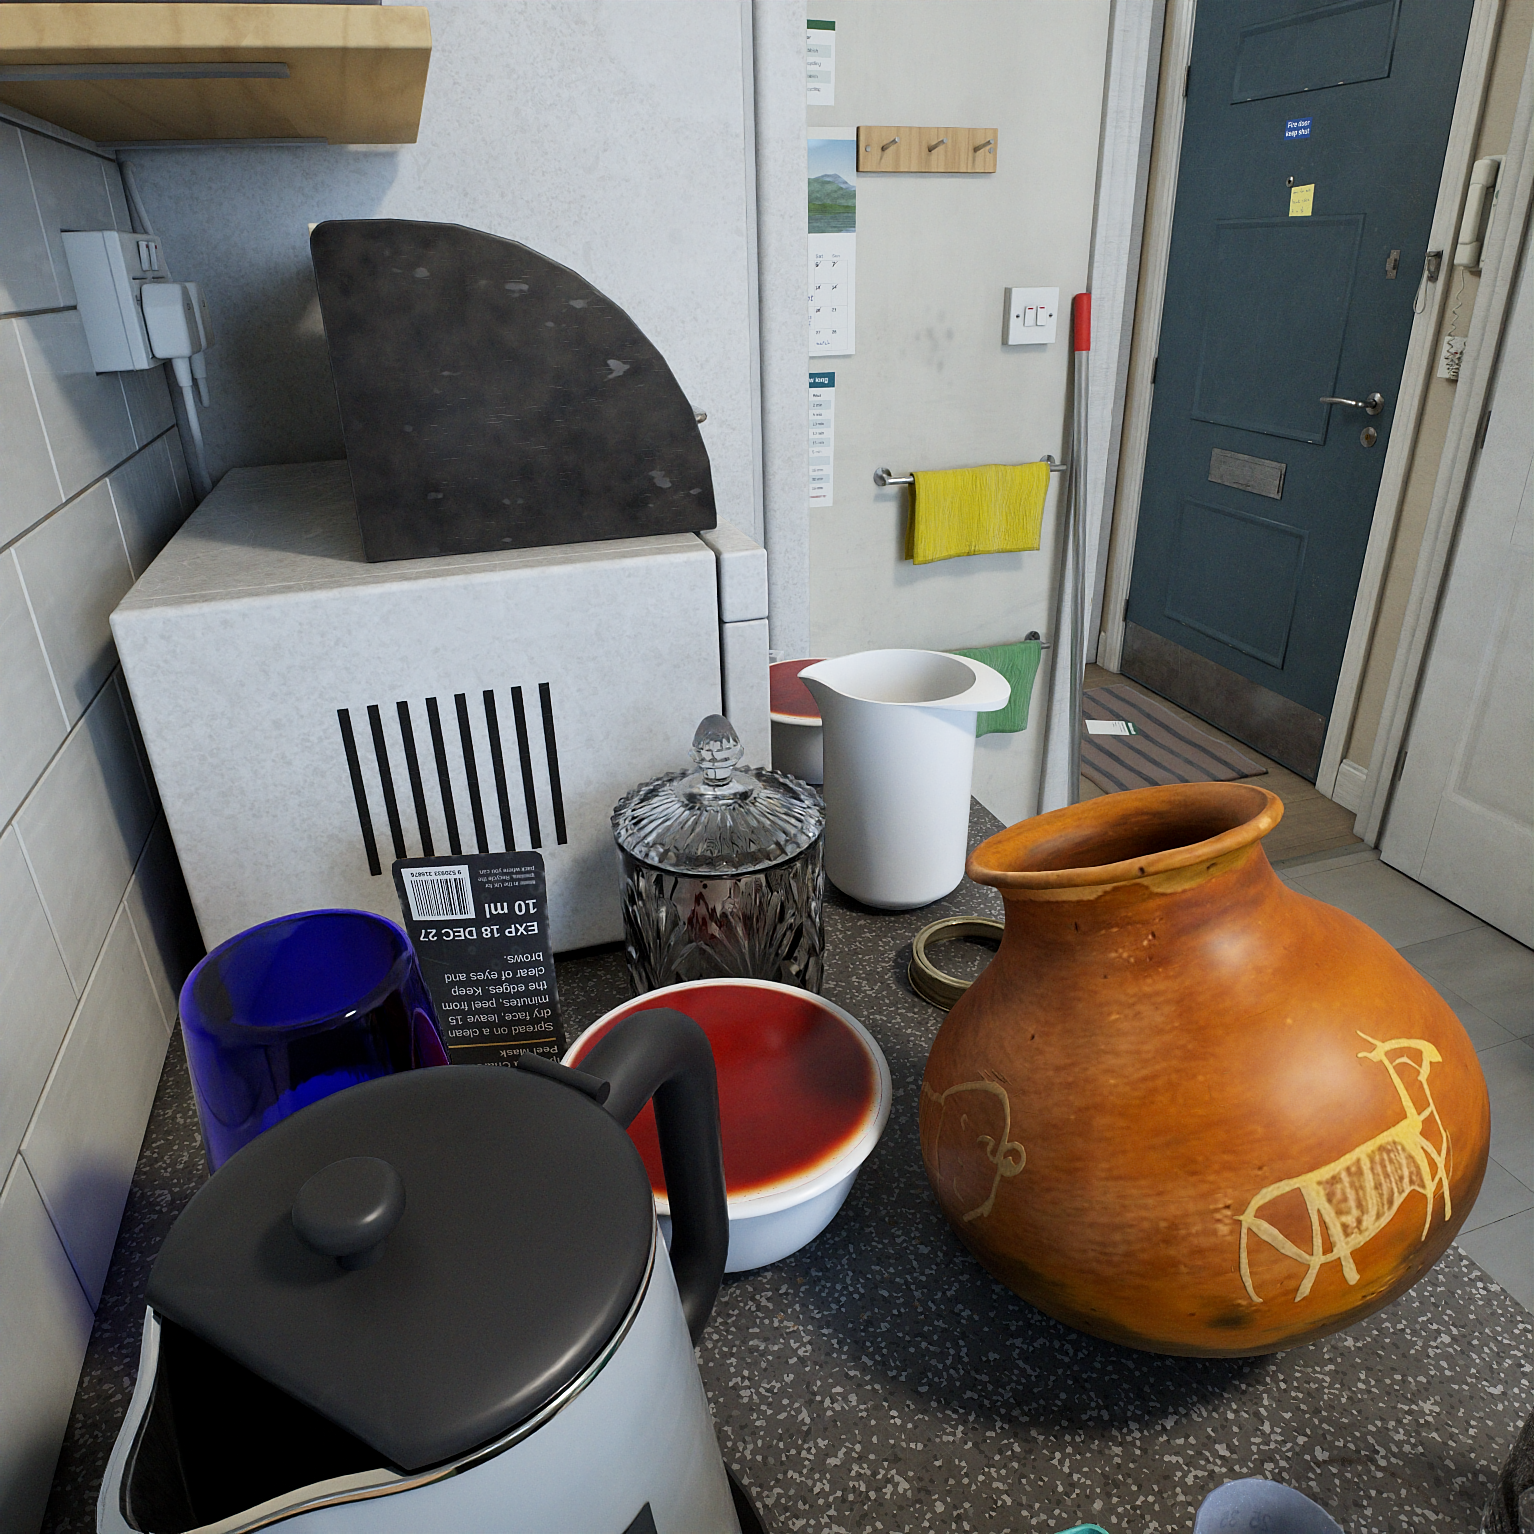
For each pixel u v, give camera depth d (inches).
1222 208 114.26
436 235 21.99
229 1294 9.23
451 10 34.34
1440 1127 14.18
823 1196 18.13
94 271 26.62
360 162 35.33
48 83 21.07
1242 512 118.69
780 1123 18.92
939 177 63.18
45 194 25.21
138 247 28.49
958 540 71.01
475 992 23.01
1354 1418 16.63
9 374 21.46
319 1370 8.62
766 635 25.85
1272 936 15.70
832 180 61.17
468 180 36.51
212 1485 10.99
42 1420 16.03
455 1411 8.31
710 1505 11.33
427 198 36.36
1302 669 113.85
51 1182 17.84
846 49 58.81
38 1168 17.45
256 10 18.63
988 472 69.41
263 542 26.50
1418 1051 14.64
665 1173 15.32
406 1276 9.26
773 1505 15.72
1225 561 122.71
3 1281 15.64
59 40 17.94
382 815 24.73
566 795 25.95
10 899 18.09
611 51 36.20
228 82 22.13
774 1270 19.51
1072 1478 15.96
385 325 22.39
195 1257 9.57
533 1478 8.68
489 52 35.15
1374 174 95.55
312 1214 8.97
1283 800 111.88
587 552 24.75
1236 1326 14.21
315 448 38.49
